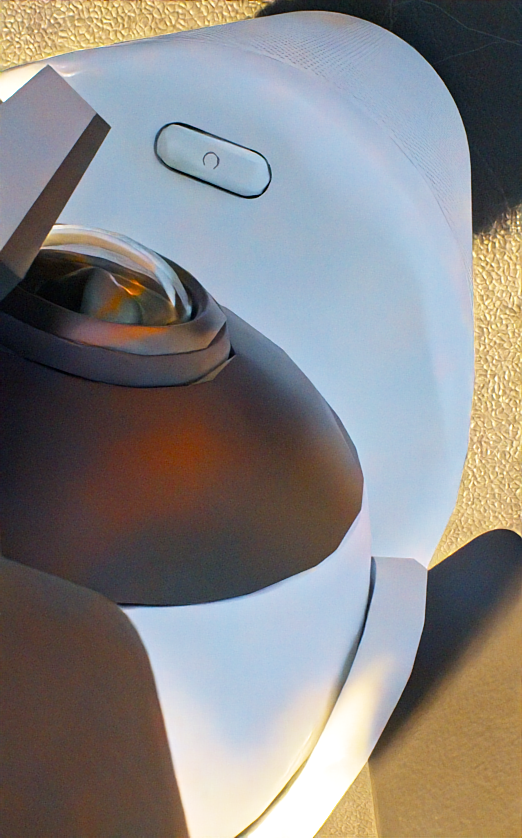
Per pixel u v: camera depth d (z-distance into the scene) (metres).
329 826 0.380
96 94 0.114
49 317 0.074
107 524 0.067
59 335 0.073
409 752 0.086
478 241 0.278
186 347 0.078
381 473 0.121
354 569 0.084
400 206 0.113
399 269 0.114
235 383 0.082
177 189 0.116
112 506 0.068
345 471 0.088
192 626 0.068
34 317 0.073
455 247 0.132
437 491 0.120
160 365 0.076
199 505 0.071
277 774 0.080
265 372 0.088
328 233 0.115
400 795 0.083
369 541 0.090
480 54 0.258
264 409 0.082
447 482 0.120
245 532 0.072
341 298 0.116
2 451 0.067
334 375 0.119
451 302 0.116
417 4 0.256
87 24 0.275
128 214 0.117
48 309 0.074
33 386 0.071
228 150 0.113
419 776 0.083
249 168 0.113
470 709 0.084
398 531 0.122
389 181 0.114
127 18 0.273
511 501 0.309
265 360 0.092
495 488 0.309
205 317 0.082
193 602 0.068
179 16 0.270
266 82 0.113
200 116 0.113
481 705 0.084
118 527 0.067
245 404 0.081
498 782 0.077
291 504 0.077
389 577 0.092
